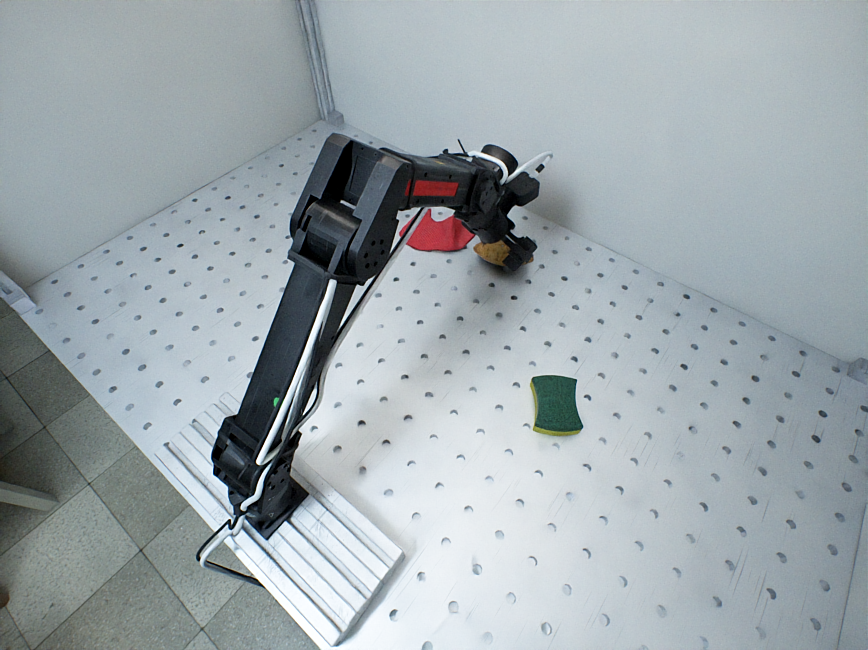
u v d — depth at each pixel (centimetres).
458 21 78.8
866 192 58.4
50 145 75.3
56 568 127.7
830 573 56.4
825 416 69.4
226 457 47.1
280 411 42.6
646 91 67.1
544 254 89.2
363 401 69.9
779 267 71.5
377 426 67.5
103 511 136.9
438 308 80.9
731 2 54.7
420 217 62.5
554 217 93.7
